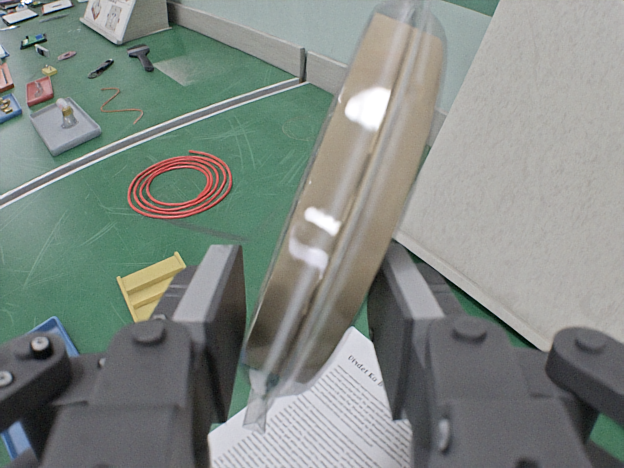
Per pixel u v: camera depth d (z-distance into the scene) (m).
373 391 0.345
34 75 0.868
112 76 0.818
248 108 0.695
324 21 0.692
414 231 0.460
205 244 0.465
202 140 0.620
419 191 0.454
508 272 0.393
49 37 1.115
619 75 0.308
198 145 0.610
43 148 0.613
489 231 0.404
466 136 0.415
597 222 0.333
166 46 0.943
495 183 0.398
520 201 0.382
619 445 0.294
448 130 0.428
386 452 0.306
